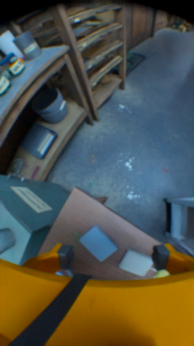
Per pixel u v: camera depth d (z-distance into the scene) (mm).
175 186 1069
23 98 384
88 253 334
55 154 951
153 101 1052
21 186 575
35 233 364
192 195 1039
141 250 310
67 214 339
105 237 306
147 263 289
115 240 320
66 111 858
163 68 971
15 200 419
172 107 1018
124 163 1142
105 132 1157
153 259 87
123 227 316
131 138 1120
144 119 1086
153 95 1045
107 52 472
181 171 1051
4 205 341
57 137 898
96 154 1181
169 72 963
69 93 1020
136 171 1127
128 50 1010
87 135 1188
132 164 1130
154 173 1100
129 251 298
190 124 995
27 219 371
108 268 326
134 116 1101
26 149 918
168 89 1001
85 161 1201
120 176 1153
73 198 334
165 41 854
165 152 1071
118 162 1151
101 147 1170
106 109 1143
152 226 1120
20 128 872
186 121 1002
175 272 67
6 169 1007
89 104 885
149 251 306
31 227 349
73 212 336
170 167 1070
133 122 1107
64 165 1237
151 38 899
